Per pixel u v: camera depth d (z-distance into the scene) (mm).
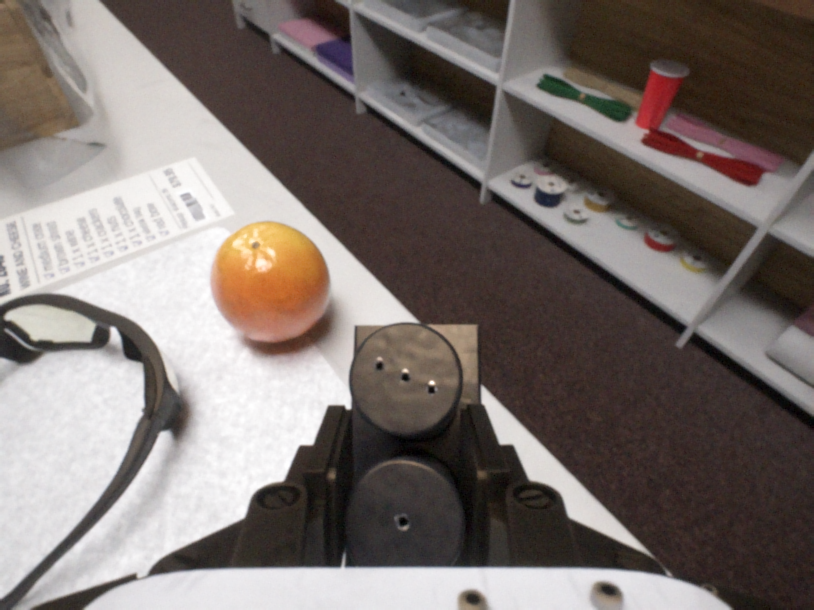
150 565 244
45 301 292
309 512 108
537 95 1483
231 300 285
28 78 472
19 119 487
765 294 1460
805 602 1019
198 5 3263
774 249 1400
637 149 1294
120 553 247
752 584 1041
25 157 486
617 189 1740
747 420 1297
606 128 1362
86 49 656
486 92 2032
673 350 1445
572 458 1225
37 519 257
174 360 324
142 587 71
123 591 71
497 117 1621
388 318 355
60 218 424
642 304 1546
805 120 1206
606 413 1308
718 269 1528
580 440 1257
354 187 1949
